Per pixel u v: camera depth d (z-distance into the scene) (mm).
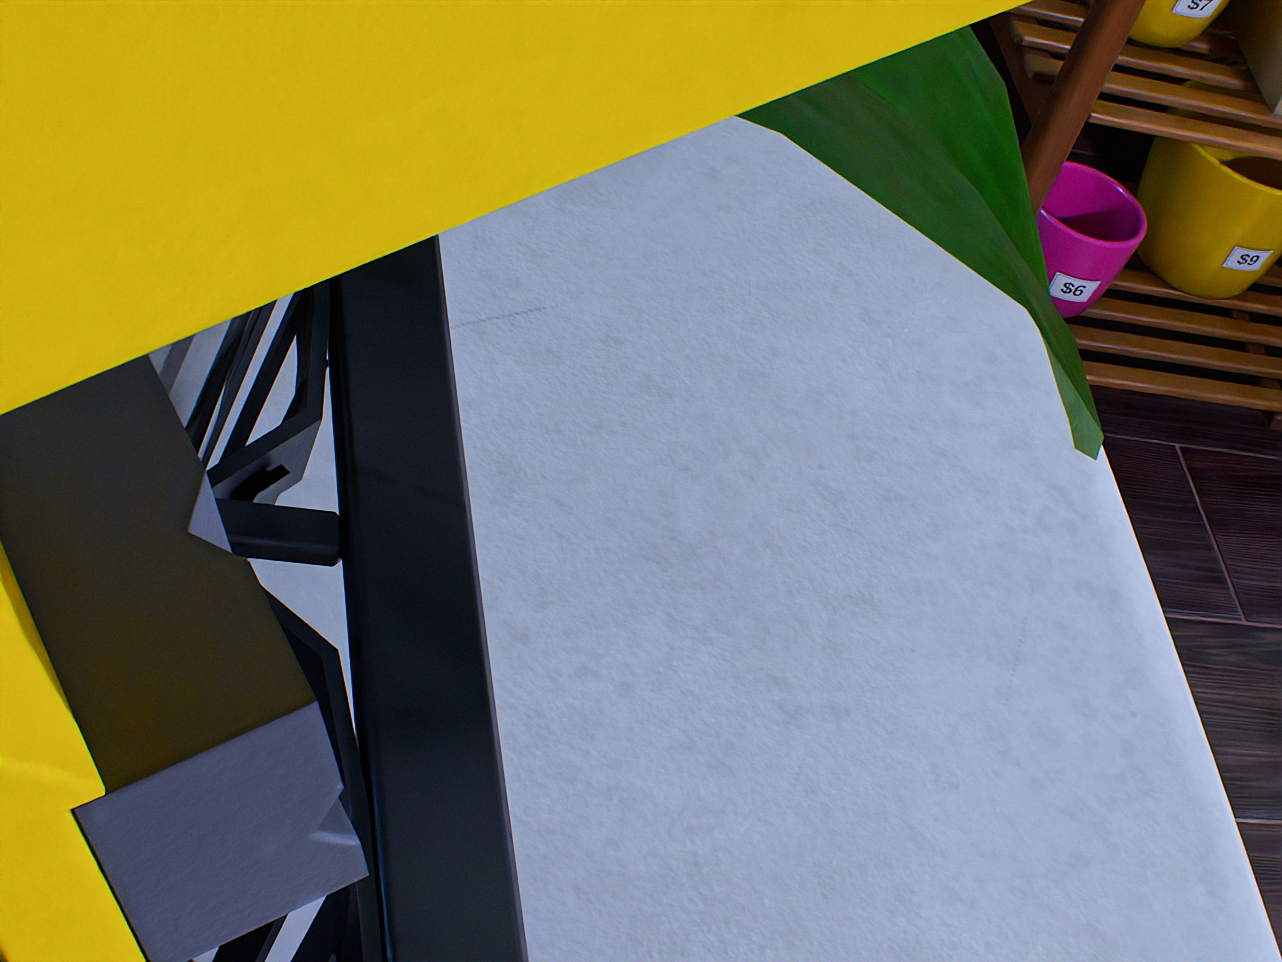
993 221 281
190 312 55
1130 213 1579
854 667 387
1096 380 1562
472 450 395
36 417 93
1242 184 1574
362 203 54
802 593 395
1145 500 1660
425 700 269
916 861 362
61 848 84
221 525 94
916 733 381
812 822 362
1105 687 401
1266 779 1502
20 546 89
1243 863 383
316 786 90
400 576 281
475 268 428
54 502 91
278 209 53
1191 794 390
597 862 344
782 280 452
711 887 347
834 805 365
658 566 390
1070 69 1379
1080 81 1378
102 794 83
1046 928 360
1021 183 326
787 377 433
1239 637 1590
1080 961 358
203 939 95
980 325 461
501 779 266
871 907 353
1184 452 1713
